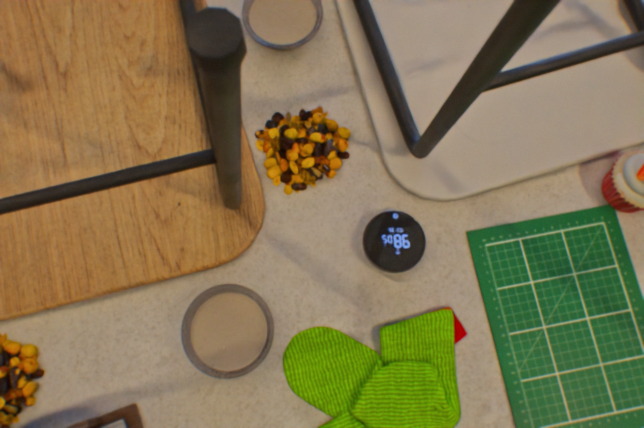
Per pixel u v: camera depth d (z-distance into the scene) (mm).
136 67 707
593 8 732
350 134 694
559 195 687
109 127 688
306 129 683
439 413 600
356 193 685
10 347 629
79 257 651
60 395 628
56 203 666
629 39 444
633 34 446
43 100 695
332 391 628
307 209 679
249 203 668
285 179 681
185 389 631
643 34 445
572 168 695
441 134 529
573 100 702
